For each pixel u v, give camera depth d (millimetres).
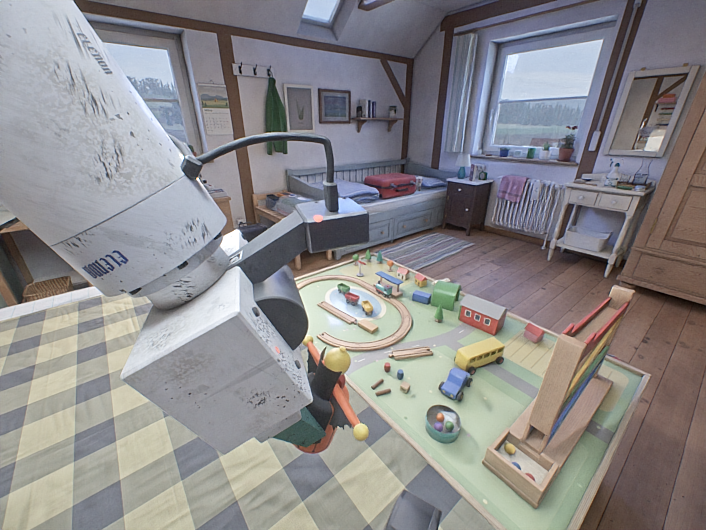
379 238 3472
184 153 170
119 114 134
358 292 1517
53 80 116
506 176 3477
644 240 2361
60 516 470
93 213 132
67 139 121
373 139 4174
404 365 1056
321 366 255
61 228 133
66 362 777
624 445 1328
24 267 2334
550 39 3087
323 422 258
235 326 149
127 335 875
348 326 1262
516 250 3380
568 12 2793
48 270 2517
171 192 151
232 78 2886
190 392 156
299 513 472
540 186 3202
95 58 130
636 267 2442
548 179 3279
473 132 3781
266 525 458
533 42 3204
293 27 3003
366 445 572
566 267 2974
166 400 154
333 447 569
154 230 146
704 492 1158
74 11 129
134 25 2447
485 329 1218
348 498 491
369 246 3400
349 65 3592
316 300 1450
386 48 3769
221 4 2546
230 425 175
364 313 1348
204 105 2813
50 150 120
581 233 3081
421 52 4039
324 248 196
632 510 1105
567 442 782
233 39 2791
